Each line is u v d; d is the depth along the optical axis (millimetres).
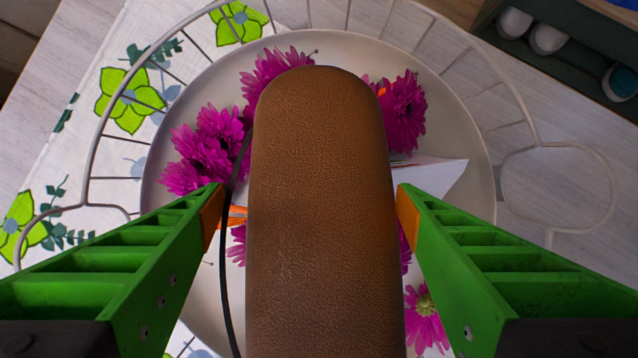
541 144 286
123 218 435
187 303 402
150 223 113
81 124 437
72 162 437
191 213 115
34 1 932
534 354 61
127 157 435
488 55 291
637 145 417
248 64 408
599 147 419
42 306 80
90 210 436
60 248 437
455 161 271
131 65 435
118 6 437
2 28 874
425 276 114
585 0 771
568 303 83
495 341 71
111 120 436
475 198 402
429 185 307
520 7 943
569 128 420
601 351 60
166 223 116
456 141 407
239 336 412
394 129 353
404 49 426
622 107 1151
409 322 385
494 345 71
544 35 1092
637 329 65
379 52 395
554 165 420
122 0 437
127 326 72
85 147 437
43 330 63
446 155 416
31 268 82
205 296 418
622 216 418
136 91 435
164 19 434
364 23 428
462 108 377
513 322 67
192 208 119
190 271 110
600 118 419
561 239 420
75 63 439
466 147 400
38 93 440
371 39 377
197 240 117
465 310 85
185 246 105
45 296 79
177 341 432
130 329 73
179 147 392
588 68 1154
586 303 83
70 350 60
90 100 437
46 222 438
